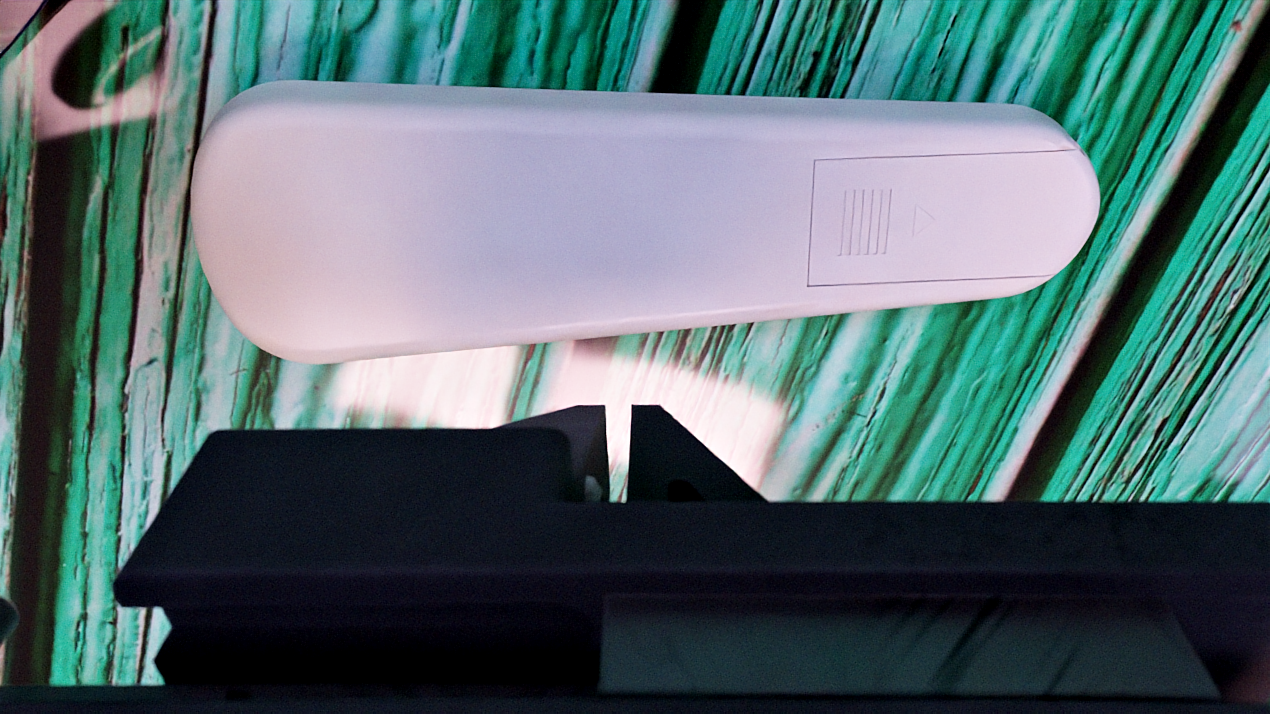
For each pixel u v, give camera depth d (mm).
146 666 228
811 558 63
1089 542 64
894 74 184
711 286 173
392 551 64
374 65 176
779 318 179
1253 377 218
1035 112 176
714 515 66
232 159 157
